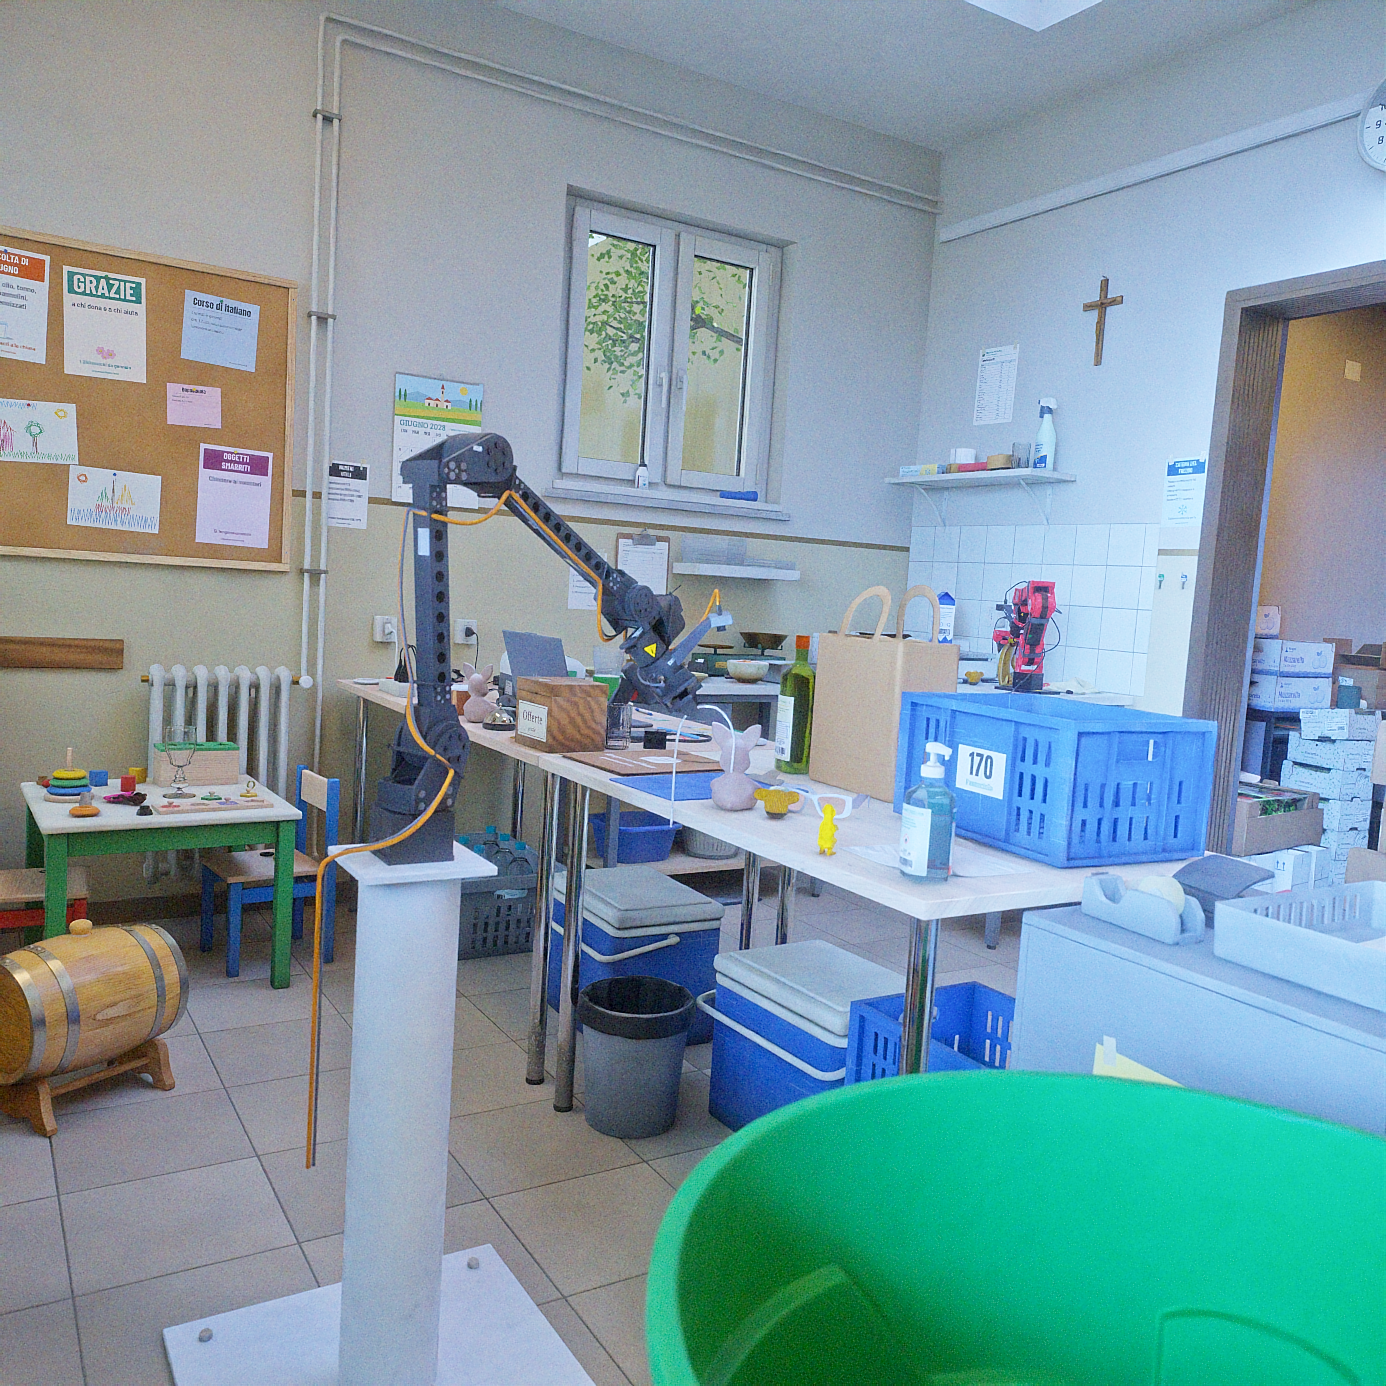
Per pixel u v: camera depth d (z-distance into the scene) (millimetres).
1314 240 3630
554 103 4099
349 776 3984
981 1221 922
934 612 2320
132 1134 2349
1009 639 4170
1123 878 1713
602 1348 1786
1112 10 3749
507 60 3998
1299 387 6456
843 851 1772
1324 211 3605
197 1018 2947
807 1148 838
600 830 4180
